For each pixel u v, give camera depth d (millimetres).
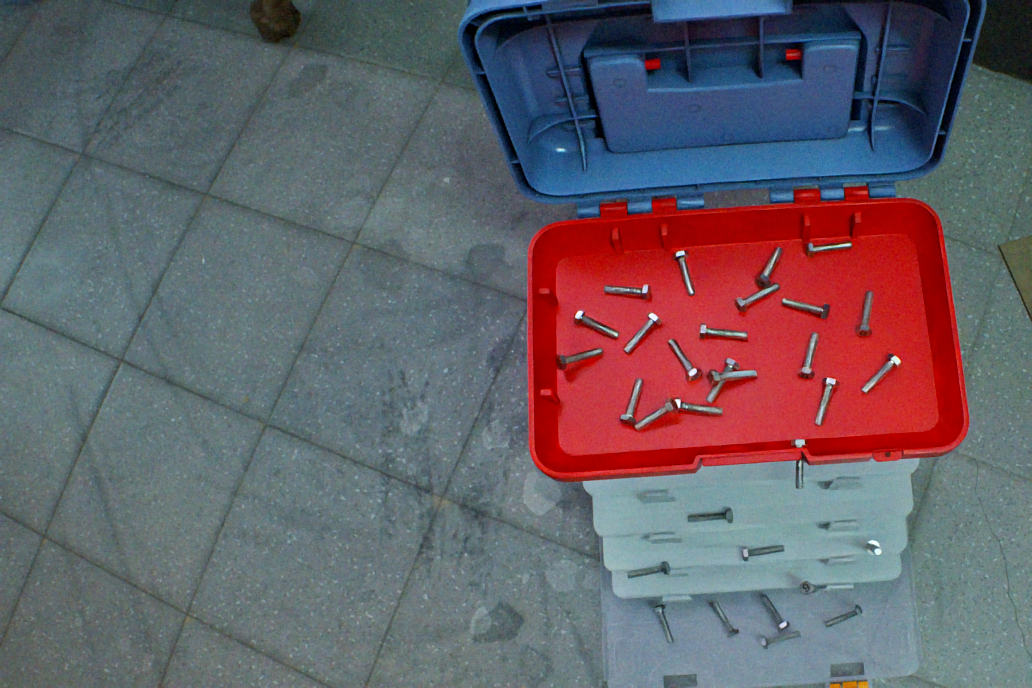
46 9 923
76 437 808
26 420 813
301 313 827
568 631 762
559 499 785
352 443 800
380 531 783
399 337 819
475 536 780
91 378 820
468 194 848
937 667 749
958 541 770
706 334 603
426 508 786
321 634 765
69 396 817
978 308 813
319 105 876
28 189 870
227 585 775
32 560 783
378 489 790
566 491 786
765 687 749
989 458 784
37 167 876
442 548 778
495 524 782
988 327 809
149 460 801
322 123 871
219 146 870
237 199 856
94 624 769
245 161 865
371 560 777
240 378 815
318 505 789
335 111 873
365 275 833
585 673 754
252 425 806
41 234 857
